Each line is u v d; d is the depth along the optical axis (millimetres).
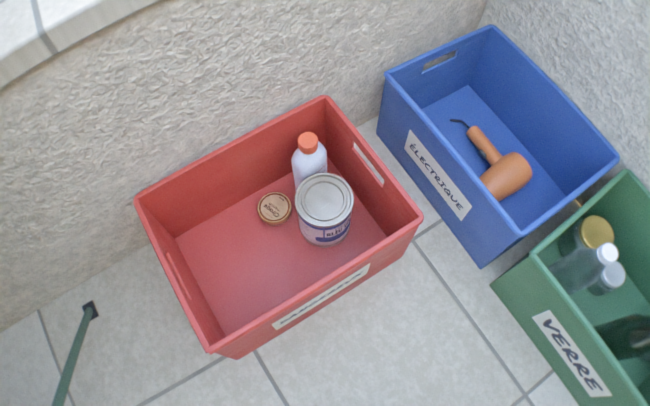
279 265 883
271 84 726
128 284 876
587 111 795
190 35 543
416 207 708
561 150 891
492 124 1028
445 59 1003
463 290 870
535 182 961
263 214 904
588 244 792
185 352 819
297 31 654
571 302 637
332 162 979
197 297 765
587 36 702
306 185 825
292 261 886
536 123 923
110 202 722
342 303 862
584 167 849
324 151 817
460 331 835
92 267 850
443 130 1019
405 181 976
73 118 532
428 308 856
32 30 395
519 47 874
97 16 423
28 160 534
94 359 807
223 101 691
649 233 753
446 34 910
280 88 749
